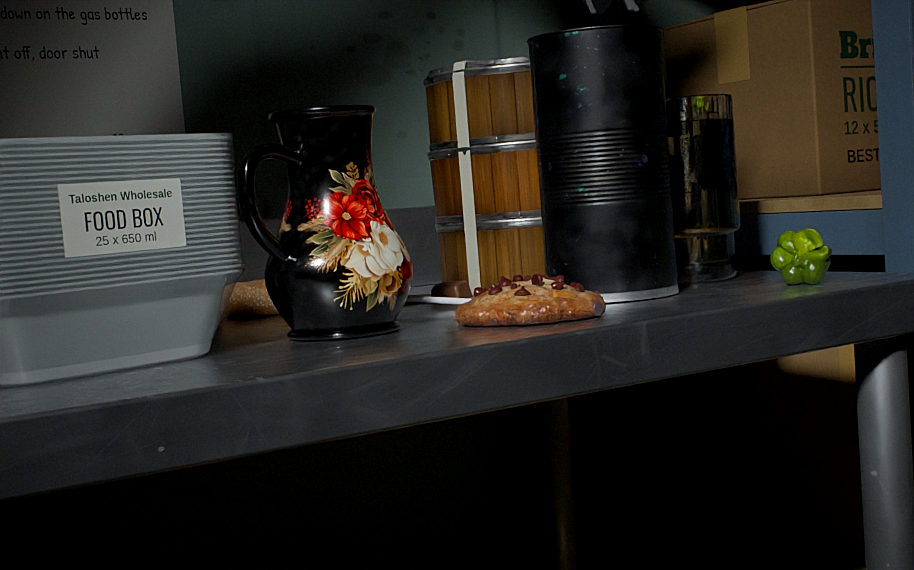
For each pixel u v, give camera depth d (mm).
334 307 791
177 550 1162
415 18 1279
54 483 592
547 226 933
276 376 652
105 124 1114
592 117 896
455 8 1303
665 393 1468
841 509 1272
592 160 899
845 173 1241
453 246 1085
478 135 1051
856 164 1248
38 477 588
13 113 1073
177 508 1161
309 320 800
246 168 767
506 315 800
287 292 794
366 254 792
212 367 710
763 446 1350
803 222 1144
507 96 1040
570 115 902
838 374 1256
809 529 1310
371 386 680
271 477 1209
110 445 606
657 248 914
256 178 1193
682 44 1371
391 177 1269
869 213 1079
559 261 924
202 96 1162
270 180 1200
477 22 1318
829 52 1224
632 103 898
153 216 715
